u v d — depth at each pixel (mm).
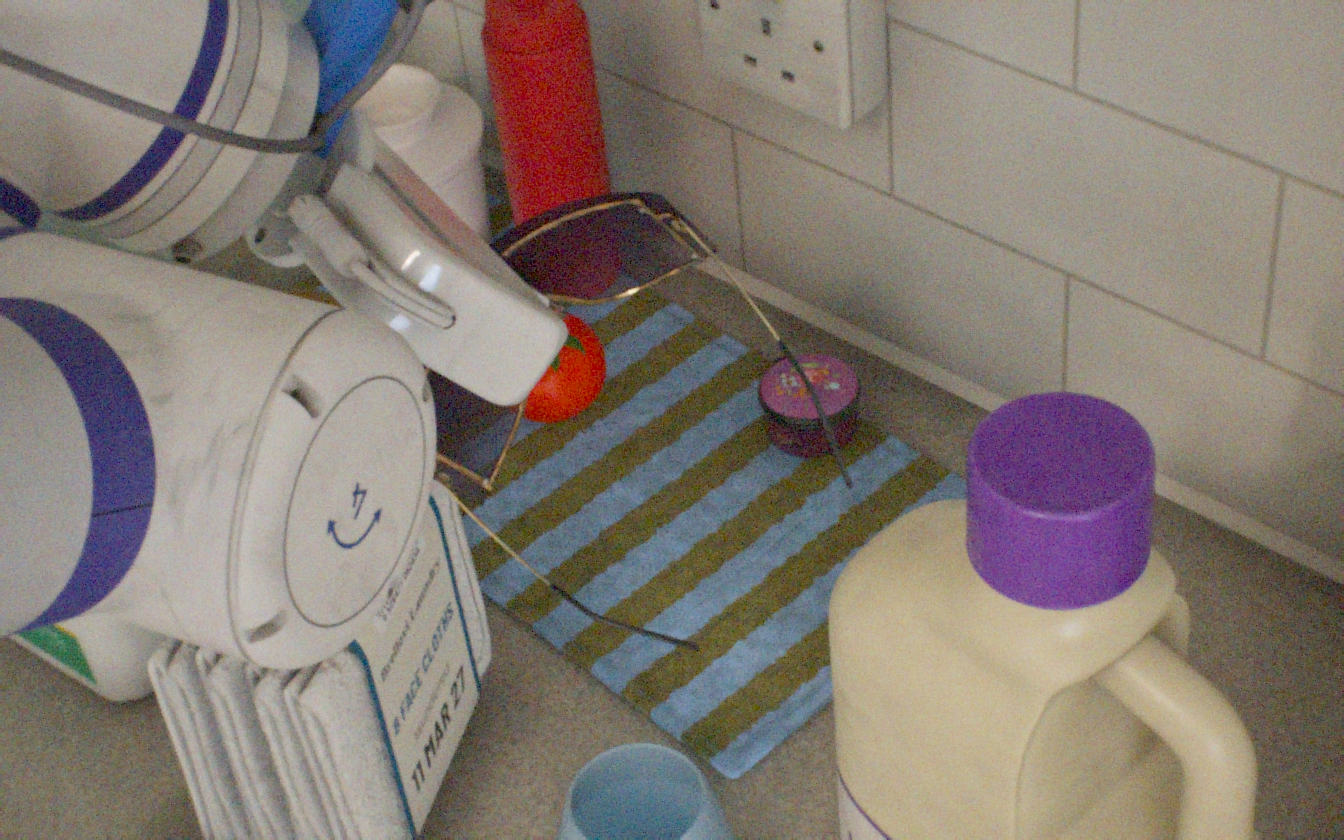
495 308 770
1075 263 1047
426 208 822
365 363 619
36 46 696
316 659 638
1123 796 794
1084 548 694
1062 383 1100
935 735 760
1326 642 1013
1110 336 1058
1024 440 711
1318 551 1044
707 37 1079
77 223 768
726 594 1060
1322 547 1042
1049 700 730
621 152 1240
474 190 1210
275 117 759
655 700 1017
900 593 765
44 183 718
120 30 713
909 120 1068
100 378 577
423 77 1202
